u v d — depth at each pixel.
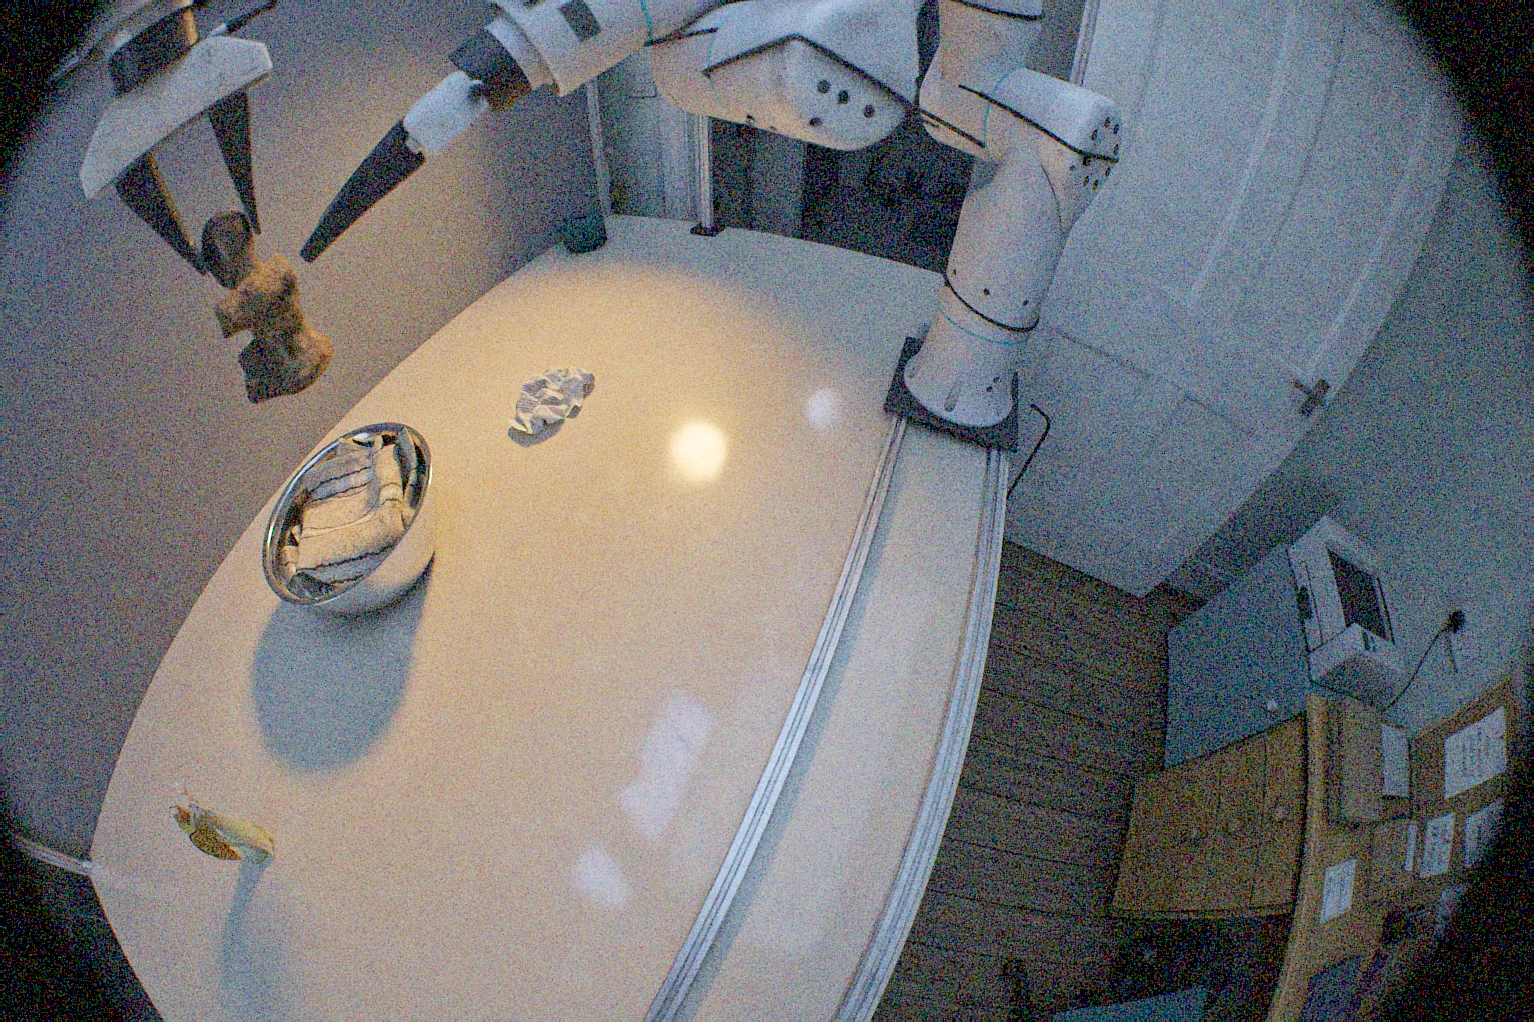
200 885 0.188
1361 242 0.380
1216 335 0.765
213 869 0.210
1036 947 0.791
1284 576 0.797
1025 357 1.100
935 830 0.324
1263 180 0.478
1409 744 0.318
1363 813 0.260
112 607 0.259
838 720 0.404
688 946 0.268
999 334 0.503
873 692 0.420
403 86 0.464
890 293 0.849
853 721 0.403
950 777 0.351
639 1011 0.240
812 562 0.503
